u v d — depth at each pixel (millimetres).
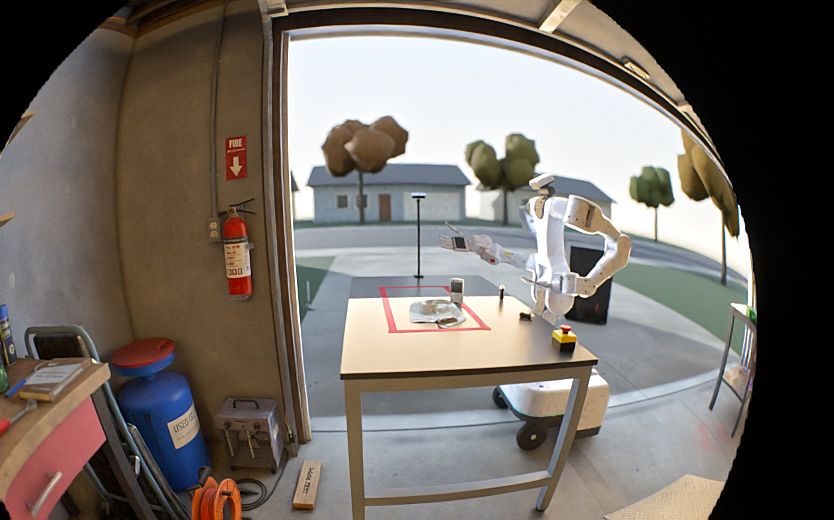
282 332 1637
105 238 1420
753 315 931
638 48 661
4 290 729
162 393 1392
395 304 1726
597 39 894
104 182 1339
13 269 778
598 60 1157
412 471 1667
